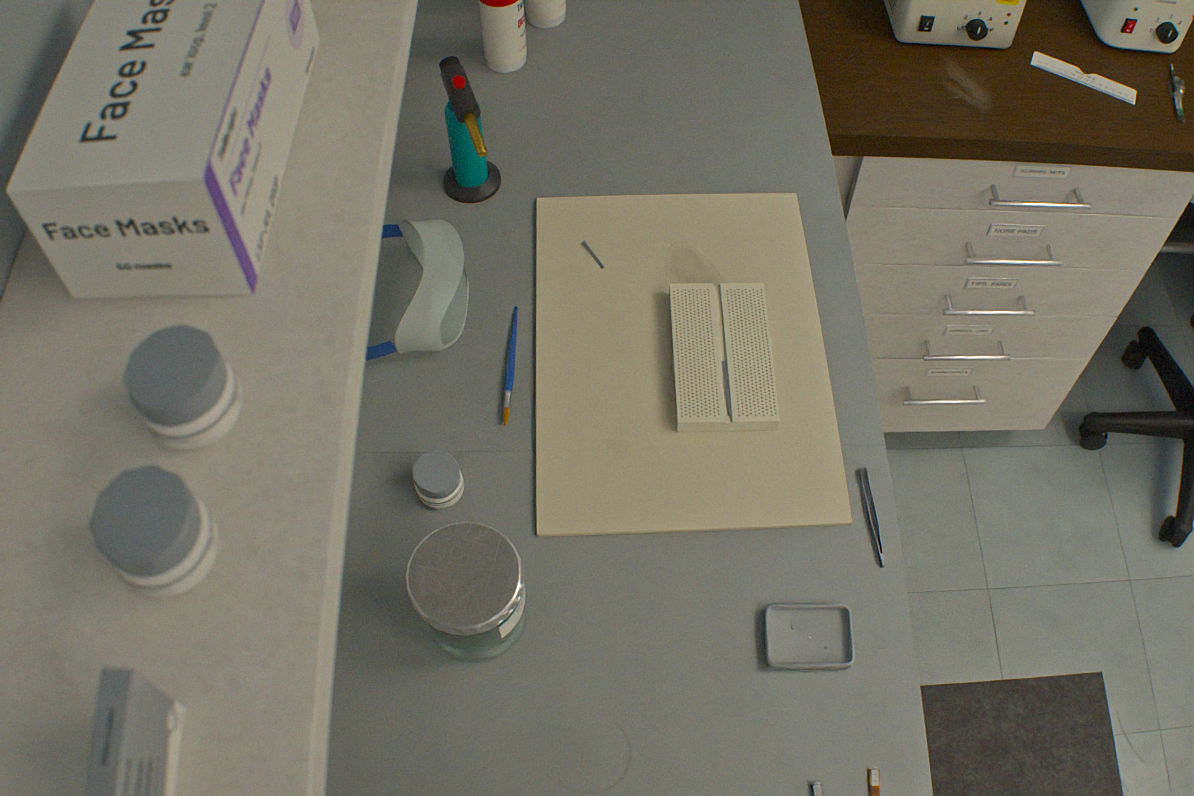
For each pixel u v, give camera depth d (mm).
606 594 971
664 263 1157
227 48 468
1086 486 2028
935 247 1501
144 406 425
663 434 1049
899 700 917
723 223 1187
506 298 1141
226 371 447
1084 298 1607
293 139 551
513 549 886
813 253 1173
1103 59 1364
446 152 1253
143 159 432
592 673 933
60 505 440
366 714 912
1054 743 1757
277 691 400
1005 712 1789
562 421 1057
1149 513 1995
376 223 530
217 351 439
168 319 491
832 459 1035
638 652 943
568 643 947
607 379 1082
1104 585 1919
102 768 332
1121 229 1457
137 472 408
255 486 446
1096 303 1618
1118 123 1297
